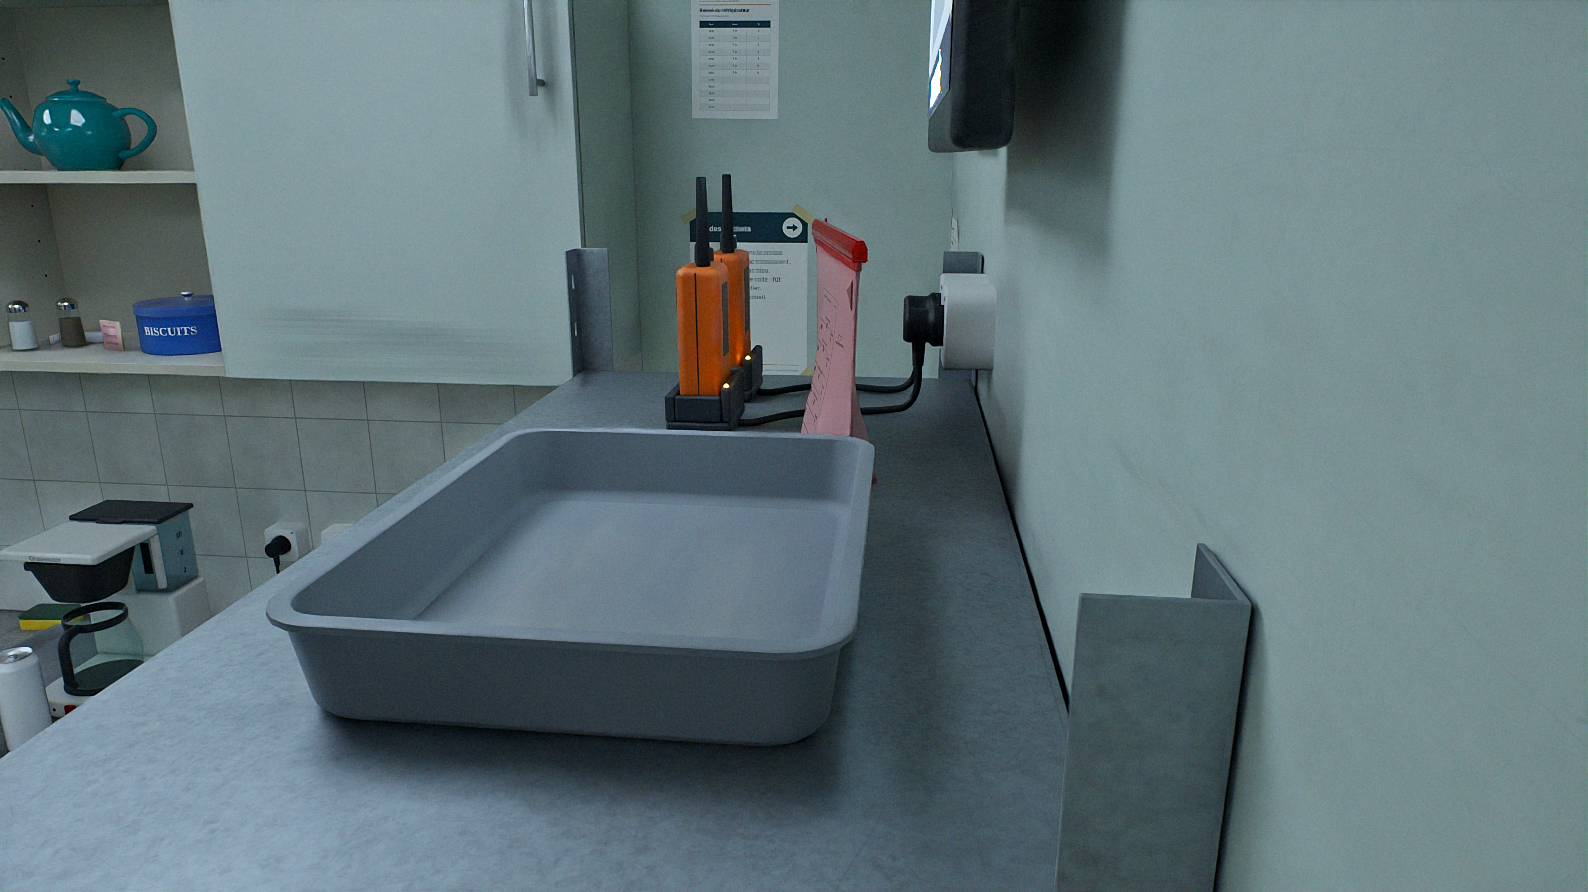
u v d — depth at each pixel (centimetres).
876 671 45.5
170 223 189.5
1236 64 24.5
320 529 204.7
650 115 175.3
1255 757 21.8
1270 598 21.3
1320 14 19.6
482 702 40.0
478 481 59.5
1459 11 14.7
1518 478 12.9
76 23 181.5
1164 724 22.7
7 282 183.0
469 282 153.8
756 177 176.0
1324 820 18.3
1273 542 21.2
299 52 147.5
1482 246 13.9
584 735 40.5
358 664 40.0
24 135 170.8
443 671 39.6
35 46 183.5
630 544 59.1
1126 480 34.9
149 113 184.3
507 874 32.7
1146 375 32.5
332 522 203.9
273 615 39.8
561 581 54.0
